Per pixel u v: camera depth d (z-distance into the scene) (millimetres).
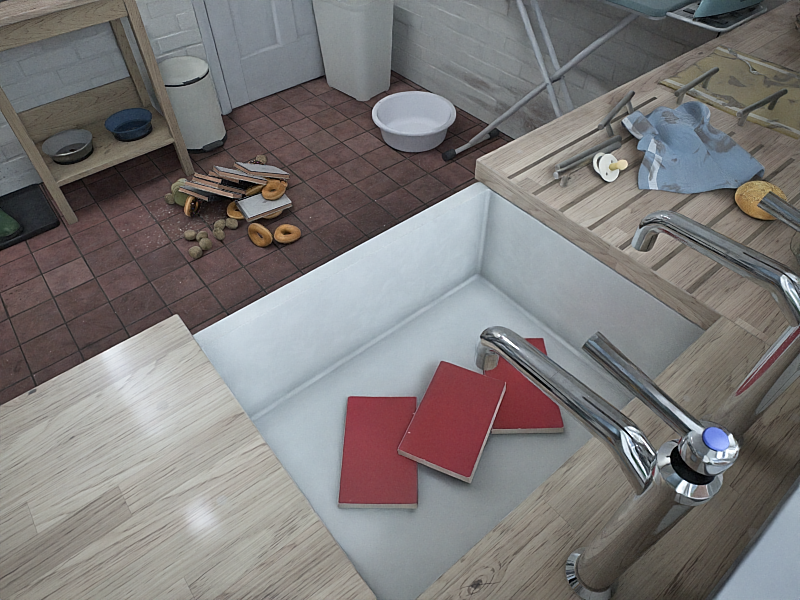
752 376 493
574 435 850
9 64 2098
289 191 2360
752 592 306
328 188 2370
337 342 911
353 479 791
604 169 869
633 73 1969
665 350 792
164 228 2207
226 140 2642
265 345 796
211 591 481
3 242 2157
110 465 562
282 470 557
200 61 2390
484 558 497
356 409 869
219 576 489
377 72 2804
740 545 500
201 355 656
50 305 1934
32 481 551
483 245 1027
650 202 841
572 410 361
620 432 340
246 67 2743
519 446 839
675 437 575
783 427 581
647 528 351
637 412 596
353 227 2195
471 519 765
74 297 1958
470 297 1047
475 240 1007
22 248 2140
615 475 548
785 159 917
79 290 1981
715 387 616
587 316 892
